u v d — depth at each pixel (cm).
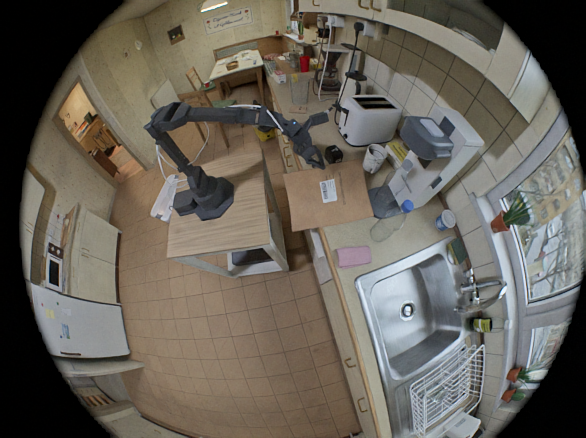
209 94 265.1
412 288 66.1
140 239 151.4
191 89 249.3
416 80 49.6
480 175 39.2
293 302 132.2
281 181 173.8
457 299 47.2
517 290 28.1
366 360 42.5
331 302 87.6
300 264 143.6
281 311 129.5
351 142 70.7
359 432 78.2
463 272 46.8
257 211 67.6
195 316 125.0
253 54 181.5
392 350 56.4
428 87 45.8
